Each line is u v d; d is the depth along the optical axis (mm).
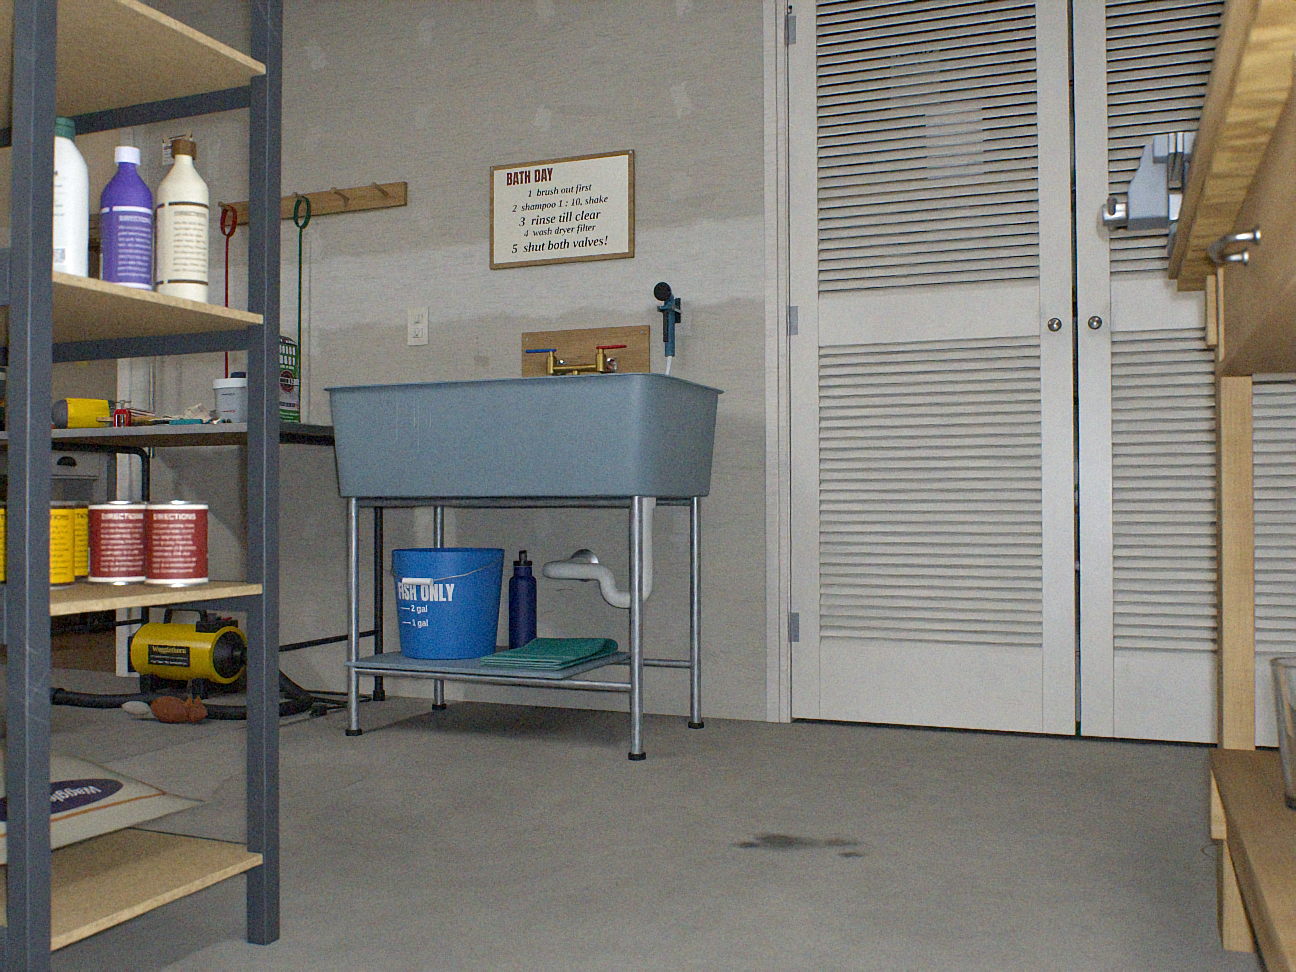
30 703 1198
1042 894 1725
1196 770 2513
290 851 1950
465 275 3471
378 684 3448
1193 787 2364
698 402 2901
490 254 3428
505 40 3435
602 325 3308
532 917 1640
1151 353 2806
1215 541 2738
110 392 5831
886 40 3045
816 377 3083
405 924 1611
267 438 1543
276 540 1558
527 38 3409
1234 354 1162
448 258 3493
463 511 3462
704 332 3198
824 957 1491
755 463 3140
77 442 3528
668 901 1706
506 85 3432
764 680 3122
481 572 2987
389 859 1908
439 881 1797
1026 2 2909
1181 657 2759
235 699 3467
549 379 2692
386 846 1981
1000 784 2405
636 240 3274
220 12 3824
